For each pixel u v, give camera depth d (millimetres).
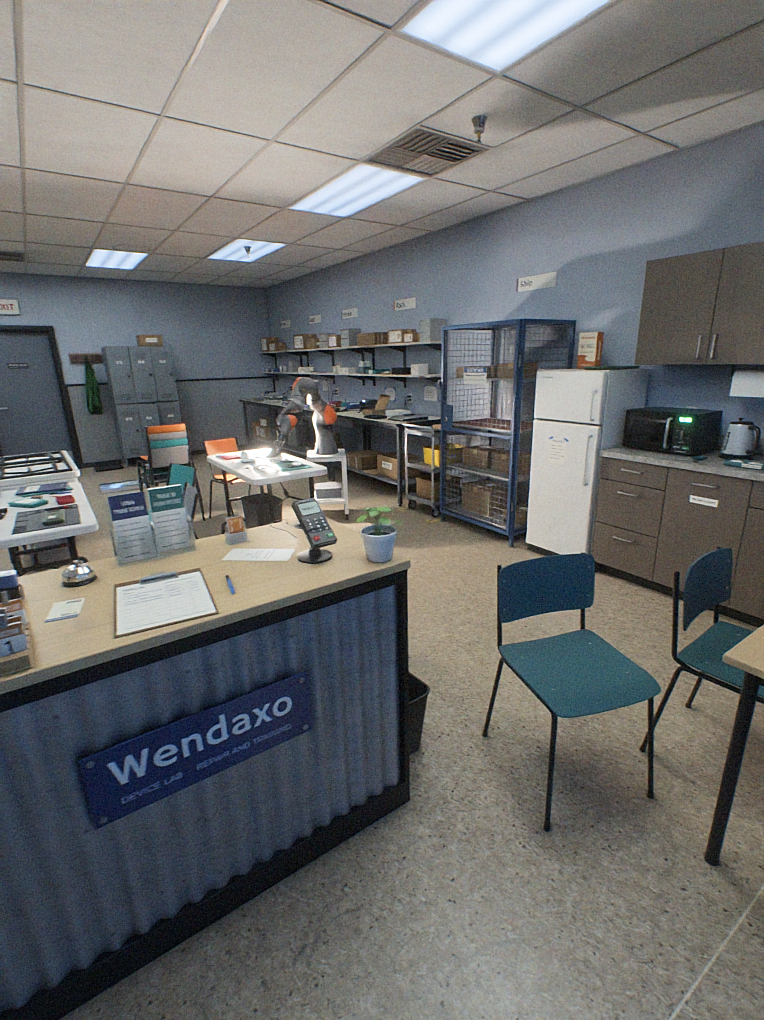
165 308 7979
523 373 3816
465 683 2451
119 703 1144
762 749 2004
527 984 1273
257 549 1625
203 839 1366
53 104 2476
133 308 7731
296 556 1564
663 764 1942
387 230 5044
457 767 1951
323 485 5061
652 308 3199
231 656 1285
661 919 1411
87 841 1168
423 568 3802
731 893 1475
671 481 3043
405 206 4274
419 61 2189
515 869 1558
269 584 1372
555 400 3602
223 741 1302
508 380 3865
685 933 1376
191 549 1643
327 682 1488
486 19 1922
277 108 2567
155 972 1316
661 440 3230
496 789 1847
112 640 1111
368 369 6242
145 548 1562
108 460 8000
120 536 1517
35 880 1131
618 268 3664
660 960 1316
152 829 1257
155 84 2320
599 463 3476
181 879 1356
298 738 1456
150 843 1269
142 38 1990
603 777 1889
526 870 1554
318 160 3247
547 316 4229
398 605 1584
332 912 1449
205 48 2063
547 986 1268
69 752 1100
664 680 2439
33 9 1815
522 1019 1206
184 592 1326
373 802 1697
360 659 1530
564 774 1906
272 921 1429
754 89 2489
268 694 1348
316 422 4826
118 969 1286
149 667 1161
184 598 1292
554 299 4145
